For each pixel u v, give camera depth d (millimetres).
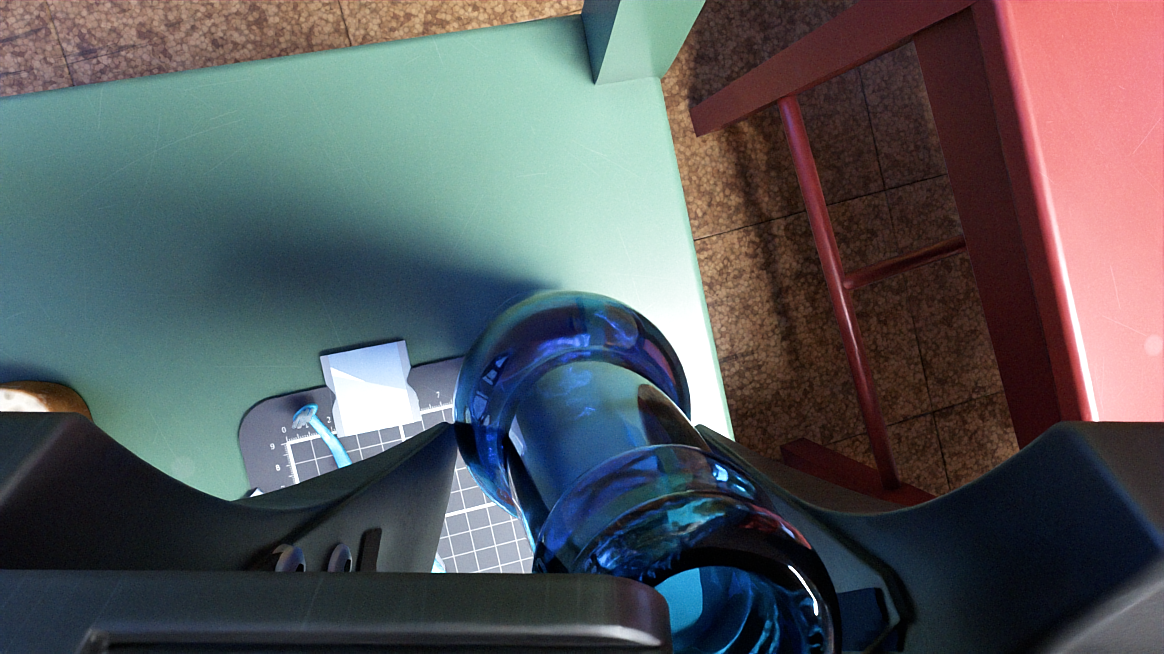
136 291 268
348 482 96
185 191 268
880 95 779
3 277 261
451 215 282
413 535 120
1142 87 319
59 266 264
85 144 262
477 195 282
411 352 283
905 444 809
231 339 273
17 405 246
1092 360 324
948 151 381
